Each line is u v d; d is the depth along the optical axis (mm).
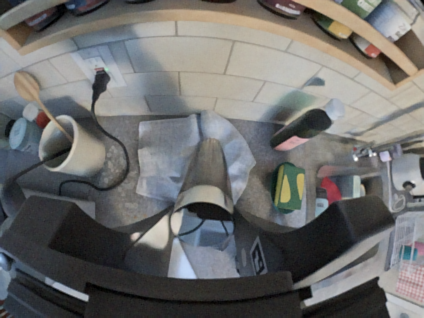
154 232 80
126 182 389
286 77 252
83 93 297
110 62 214
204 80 288
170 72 265
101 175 386
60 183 342
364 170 483
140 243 62
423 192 366
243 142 400
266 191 409
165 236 101
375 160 461
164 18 98
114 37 170
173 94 337
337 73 204
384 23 60
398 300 387
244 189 406
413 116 223
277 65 227
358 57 104
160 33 176
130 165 396
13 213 151
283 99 326
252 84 289
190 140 401
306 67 215
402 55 68
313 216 405
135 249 56
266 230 67
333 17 71
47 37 84
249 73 258
